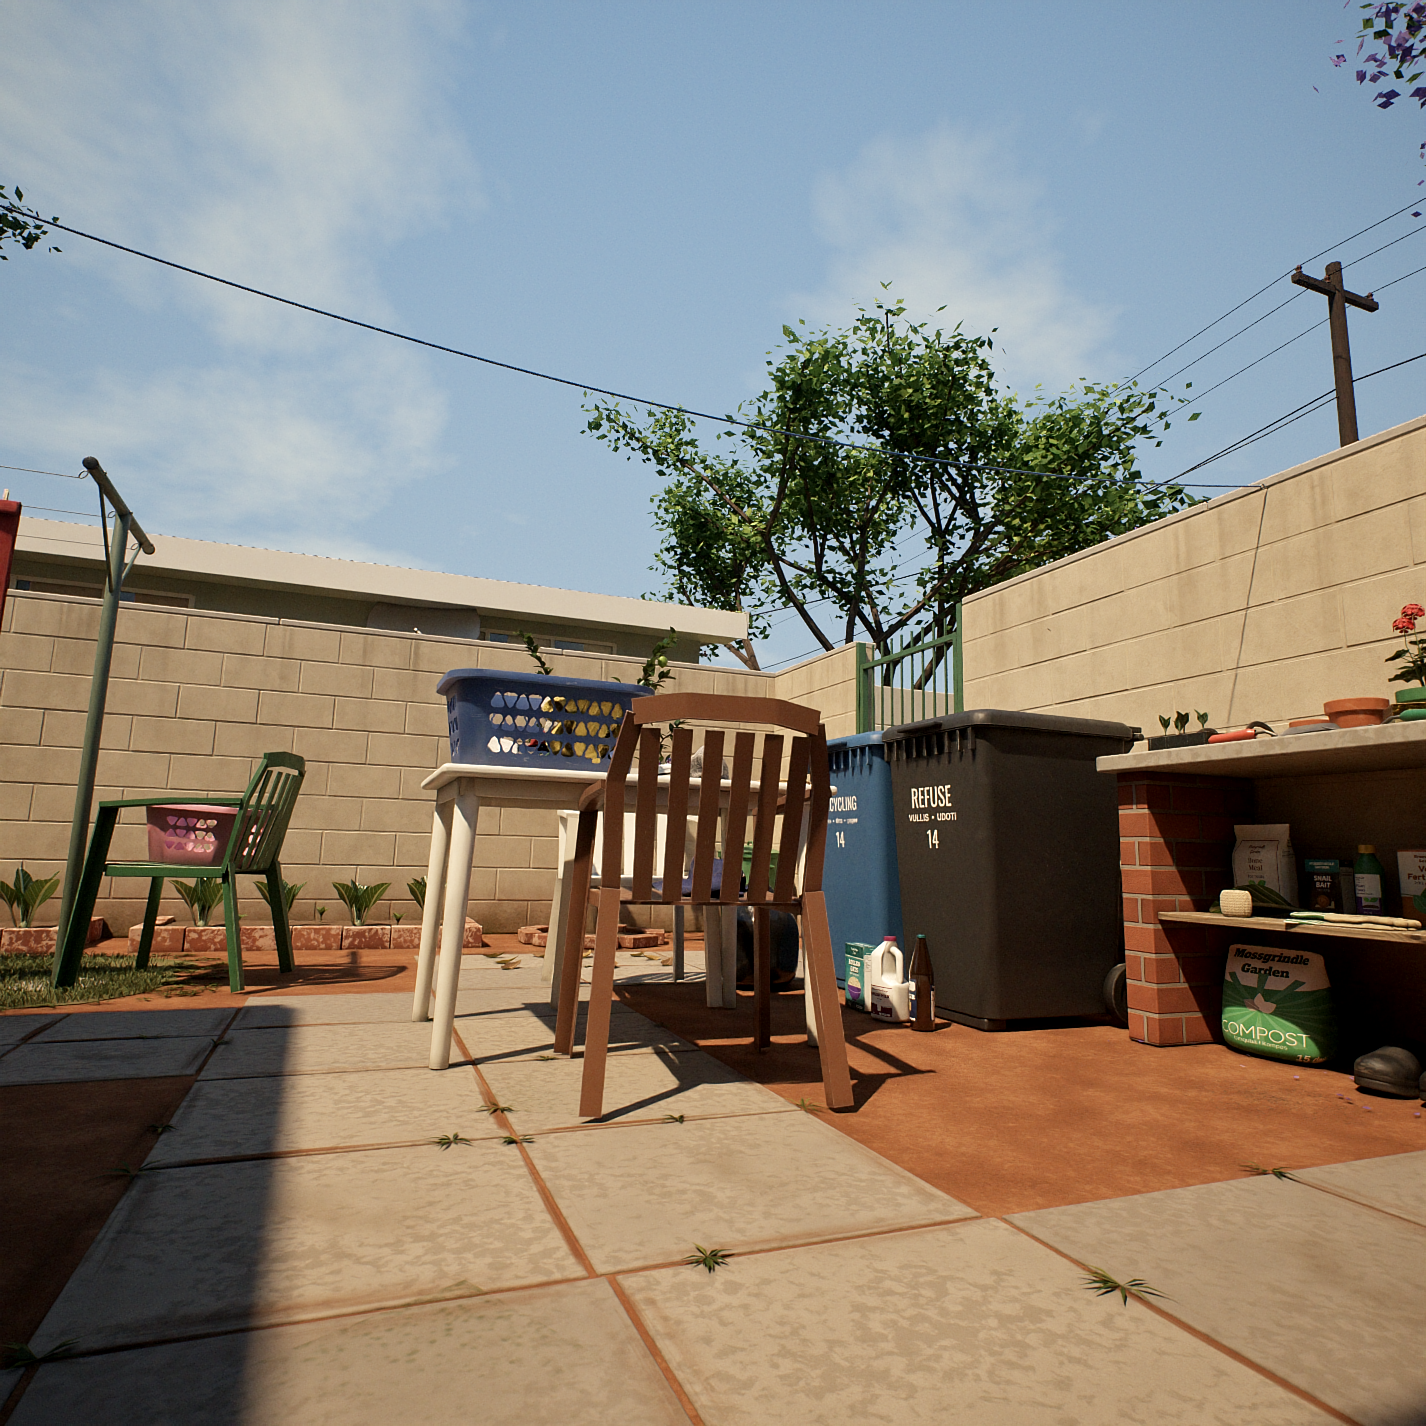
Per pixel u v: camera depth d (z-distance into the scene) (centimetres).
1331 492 274.6
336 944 440.3
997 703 409.9
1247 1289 111.1
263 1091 187.1
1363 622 262.2
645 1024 269.8
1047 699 380.3
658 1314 101.4
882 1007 286.0
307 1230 120.9
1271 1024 242.4
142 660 488.8
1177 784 273.9
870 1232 125.4
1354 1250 123.2
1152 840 266.9
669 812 188.3
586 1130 167.9
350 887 465.7
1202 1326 101.9
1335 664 268.9
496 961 400.1
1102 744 297.9
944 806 295.0
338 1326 97.0
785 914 350.2
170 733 488.7
